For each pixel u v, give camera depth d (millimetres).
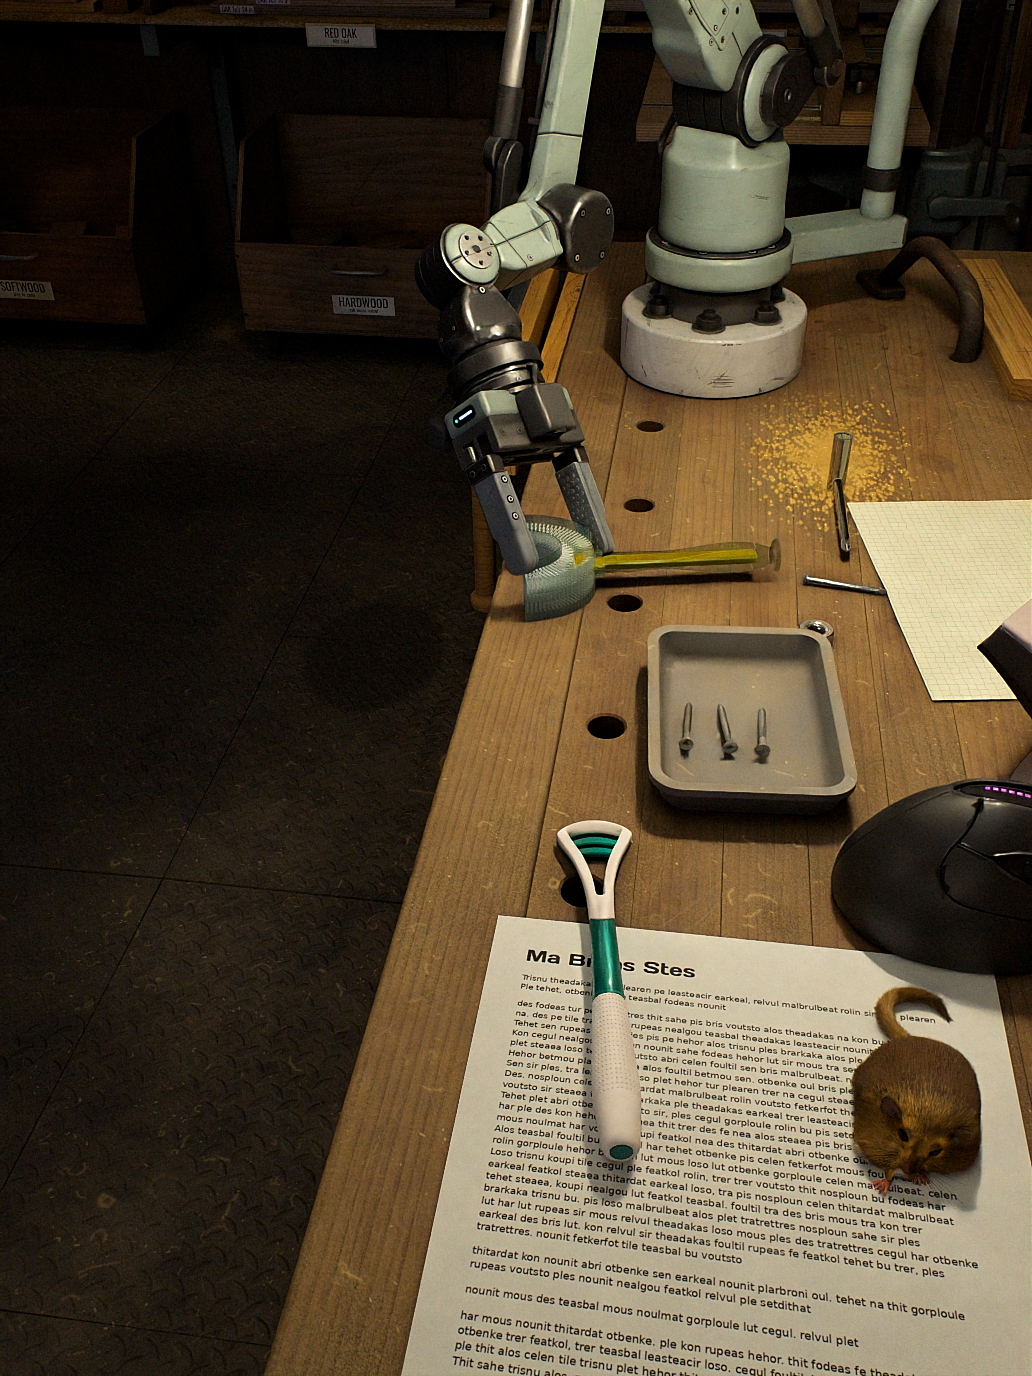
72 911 1798
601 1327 437
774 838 622
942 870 542
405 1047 529
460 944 572
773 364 1006
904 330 1114
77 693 2195
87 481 2794
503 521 753
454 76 3276
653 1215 468
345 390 3148
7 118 3403
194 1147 1503
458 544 2567
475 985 554
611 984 532
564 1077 515
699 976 554
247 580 2471
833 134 1449
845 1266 452
